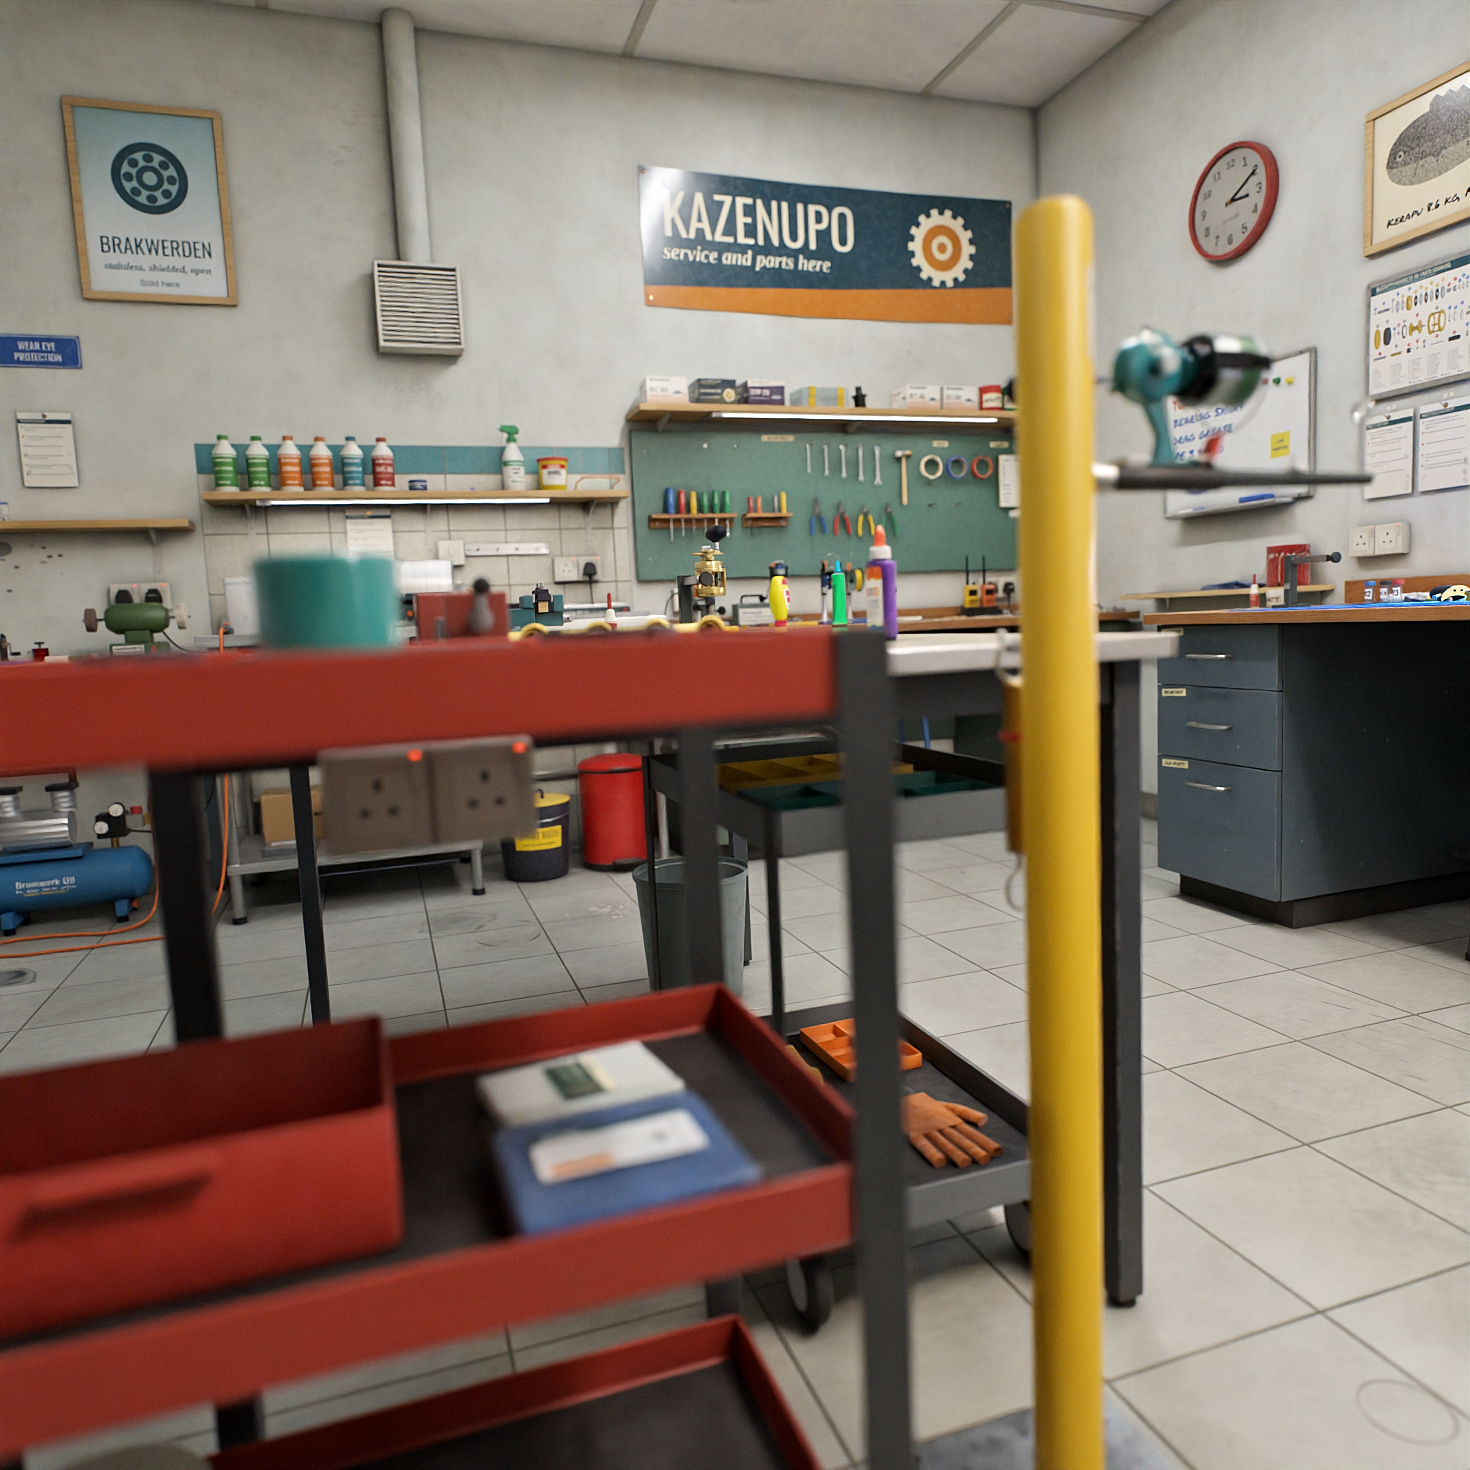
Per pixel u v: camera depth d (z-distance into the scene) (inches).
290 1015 93.58
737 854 99.92
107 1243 23.34
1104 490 34.39
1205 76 139.94
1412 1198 57.62
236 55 136.29
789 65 157.05
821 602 169.27
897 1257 25.89
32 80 129.46
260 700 20.32
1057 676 33.65
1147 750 160.66
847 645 24.05
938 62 158.15
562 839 140.23
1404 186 114.50
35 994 102.50
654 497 157.88
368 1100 31.79
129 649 128.55
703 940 38.51
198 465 138.87
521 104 148.08
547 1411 37.71
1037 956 35.15
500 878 141.61
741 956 92.33
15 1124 28.66
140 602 137.20
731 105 157.70
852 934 24.73
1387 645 105.03
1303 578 127.53
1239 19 134.04
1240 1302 49.77
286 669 20.42
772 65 156.83
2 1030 93.11
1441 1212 56.20
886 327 168.85
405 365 146.08
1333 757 103.99
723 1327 39.94
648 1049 36.96
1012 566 178.85
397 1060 35.17
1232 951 99.07
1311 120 125.33
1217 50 137.72
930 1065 64.93
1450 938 99.92
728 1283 40.02
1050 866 34.44
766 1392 37.16
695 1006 38.46
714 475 160.59
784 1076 32.81
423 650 21.21
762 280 161.30
